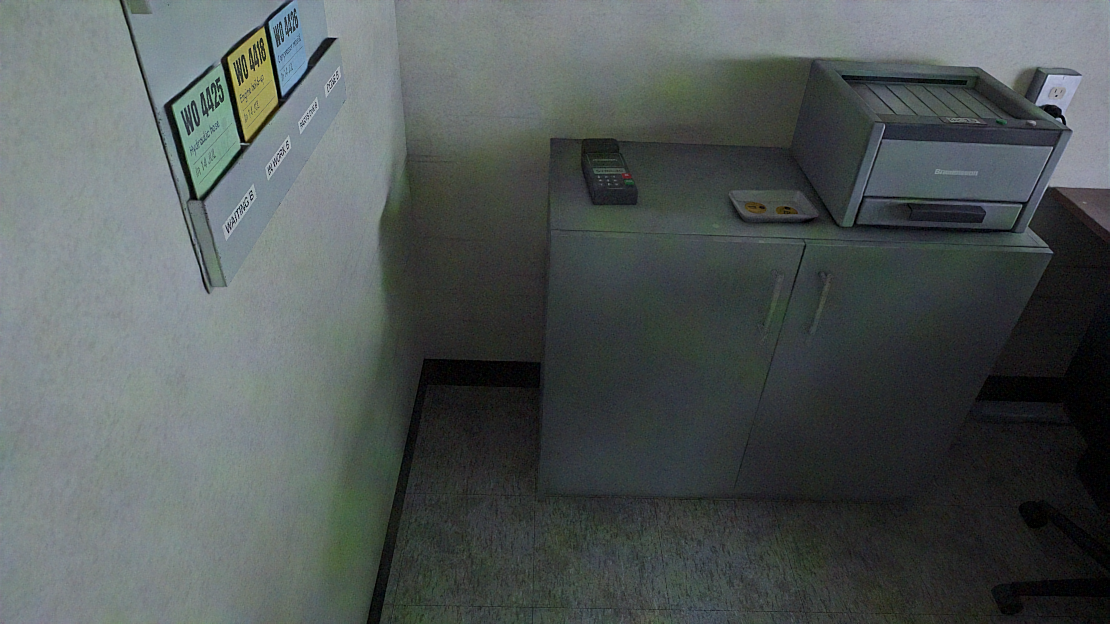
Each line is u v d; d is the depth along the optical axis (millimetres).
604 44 1566
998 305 1438
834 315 1449
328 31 1051
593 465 1708
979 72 1523
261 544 850
